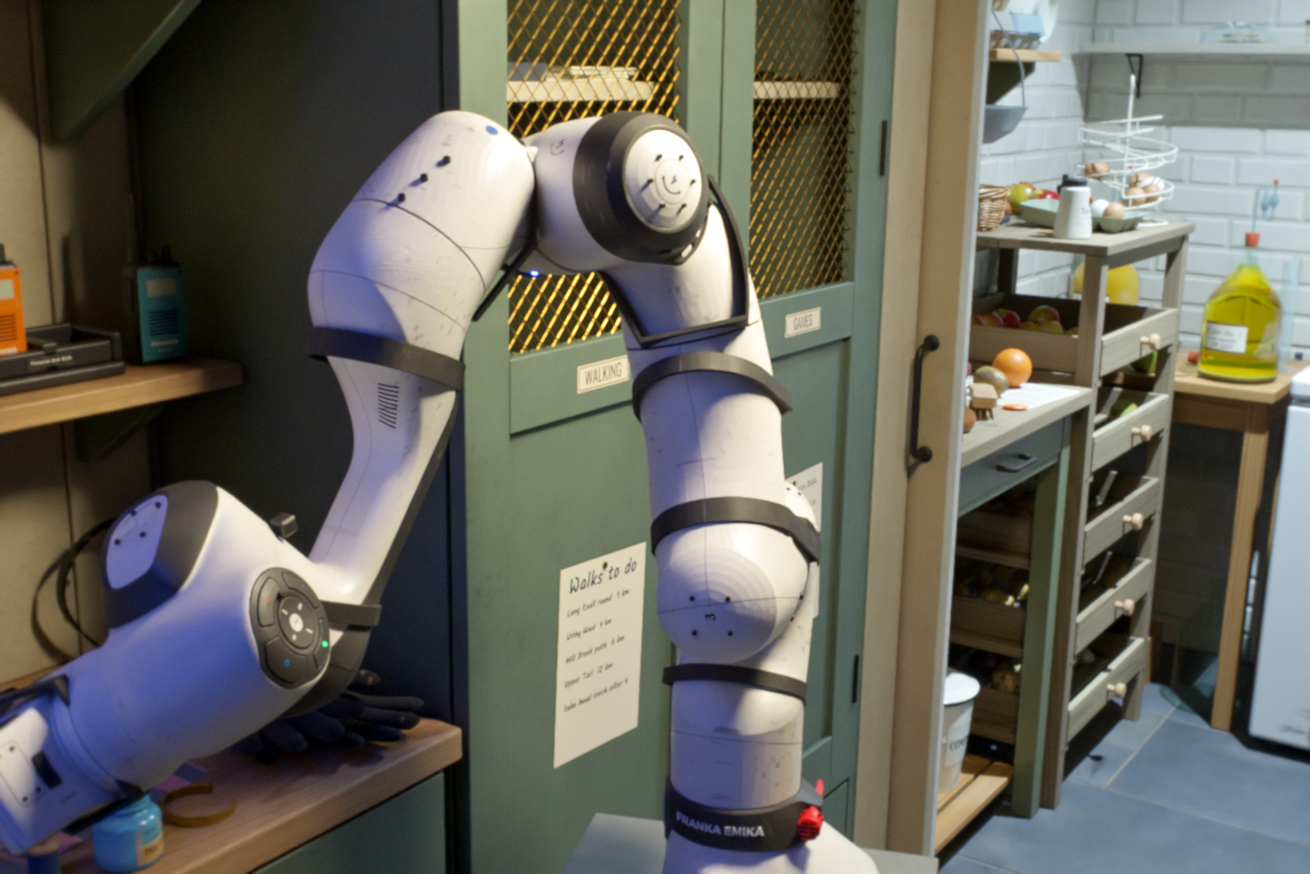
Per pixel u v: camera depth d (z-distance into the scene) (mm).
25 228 1420
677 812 1252
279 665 840
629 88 1548
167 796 1242
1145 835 2982
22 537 1467
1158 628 3734
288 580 868
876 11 1858
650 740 1692
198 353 1520
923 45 1987
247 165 1426
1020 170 3534
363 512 1014
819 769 2053
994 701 3149
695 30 1539
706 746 1224
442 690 1412
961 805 2908
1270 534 3702
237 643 829
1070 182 2864
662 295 1142
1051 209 3190
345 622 972
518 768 1493
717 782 1227
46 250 1442
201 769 1299
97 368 1375
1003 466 2576
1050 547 2899
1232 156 3667
